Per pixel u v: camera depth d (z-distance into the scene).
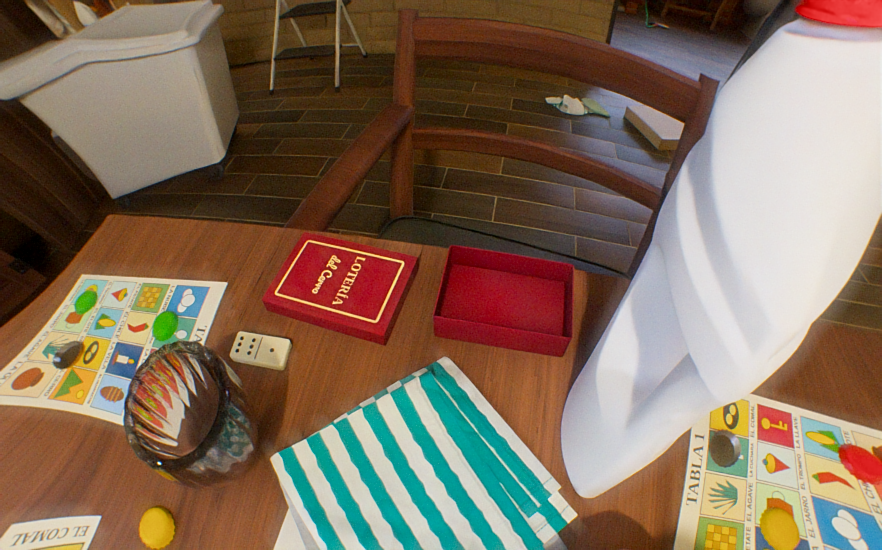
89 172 1.508
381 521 0.240
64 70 1.021
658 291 0.181
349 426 0.268
